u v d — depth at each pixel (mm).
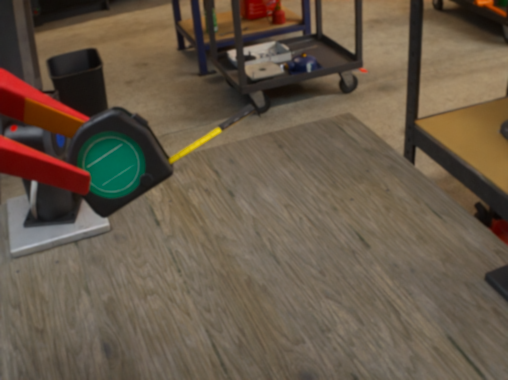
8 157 440
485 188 1288
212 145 2650
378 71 3174
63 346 693
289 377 636
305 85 3088
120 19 4292
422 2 1367
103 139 456
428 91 2941
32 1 4261
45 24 4399
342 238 821
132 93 3178
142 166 466
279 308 722
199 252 819
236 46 2600
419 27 1400
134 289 768
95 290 771
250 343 680
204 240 840
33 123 501
